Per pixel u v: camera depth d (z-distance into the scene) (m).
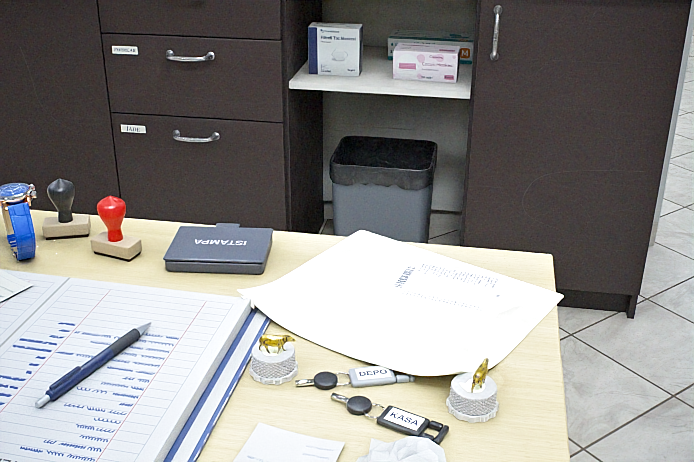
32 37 2.159
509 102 2.011
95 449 0.629
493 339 0.799
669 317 2.235
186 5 2.049
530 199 2.110
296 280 0.899
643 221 2.081
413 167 2.462
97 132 2.247
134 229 1.012
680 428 1.820
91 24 2.114
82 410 0.671
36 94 2.230
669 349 2.098
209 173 2.241
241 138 2.179
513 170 2.085
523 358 0.772
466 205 2.170
